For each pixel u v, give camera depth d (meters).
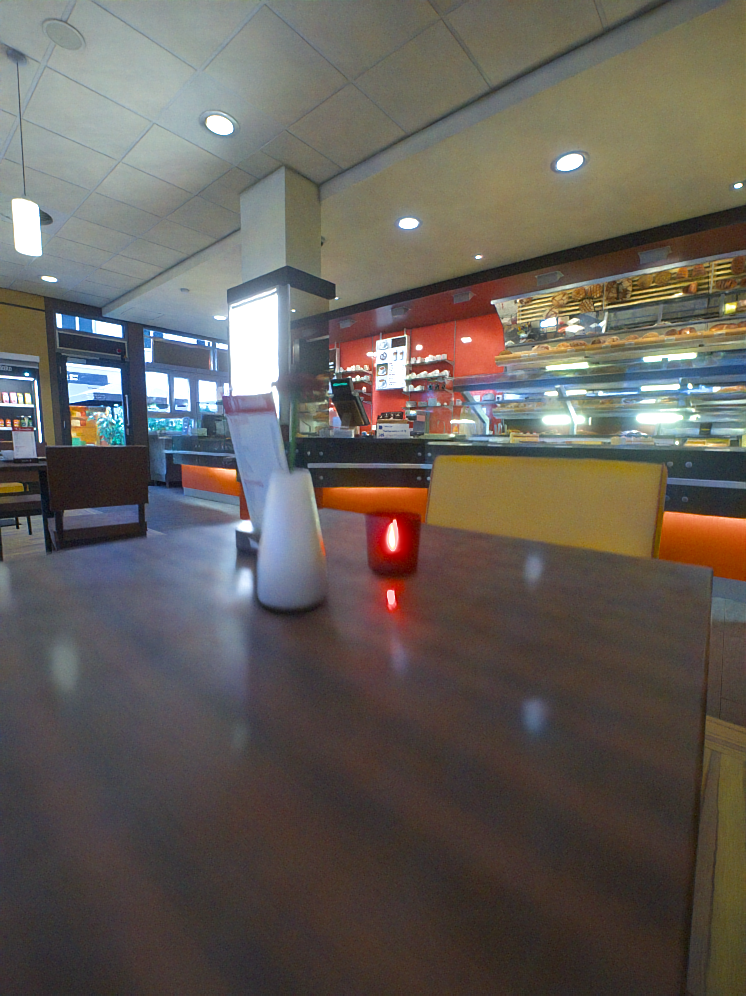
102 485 2.054
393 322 6.826
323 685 0.272
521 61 2.333
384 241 4.293
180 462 6.410
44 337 6.441
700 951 0.732
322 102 2.661
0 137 2.942
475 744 0.219
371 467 3.393
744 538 2.365
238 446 0.569
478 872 0.153
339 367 8.284
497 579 0.483
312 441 3.494
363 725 0.234
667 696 0.261
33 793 0.184
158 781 0.193
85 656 0.302
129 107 2.694
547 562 0.553
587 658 0.308
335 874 0.152
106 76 2.445
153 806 0.179
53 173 3.371
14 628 0.344
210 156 3.182
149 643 0.324
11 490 3.747
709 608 0.403
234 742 0.219
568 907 0.141
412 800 0.185
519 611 0.393
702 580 0.484
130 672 0.283
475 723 0.236
